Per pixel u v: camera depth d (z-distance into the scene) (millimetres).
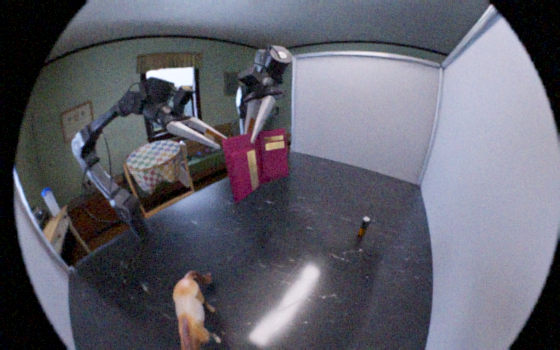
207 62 2108
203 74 2165
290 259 413
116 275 259
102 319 123
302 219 562
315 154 1169
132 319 176
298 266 393
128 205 357
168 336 181
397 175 872
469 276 152
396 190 744
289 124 3781
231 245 448
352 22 1435
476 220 196
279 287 338
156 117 272
